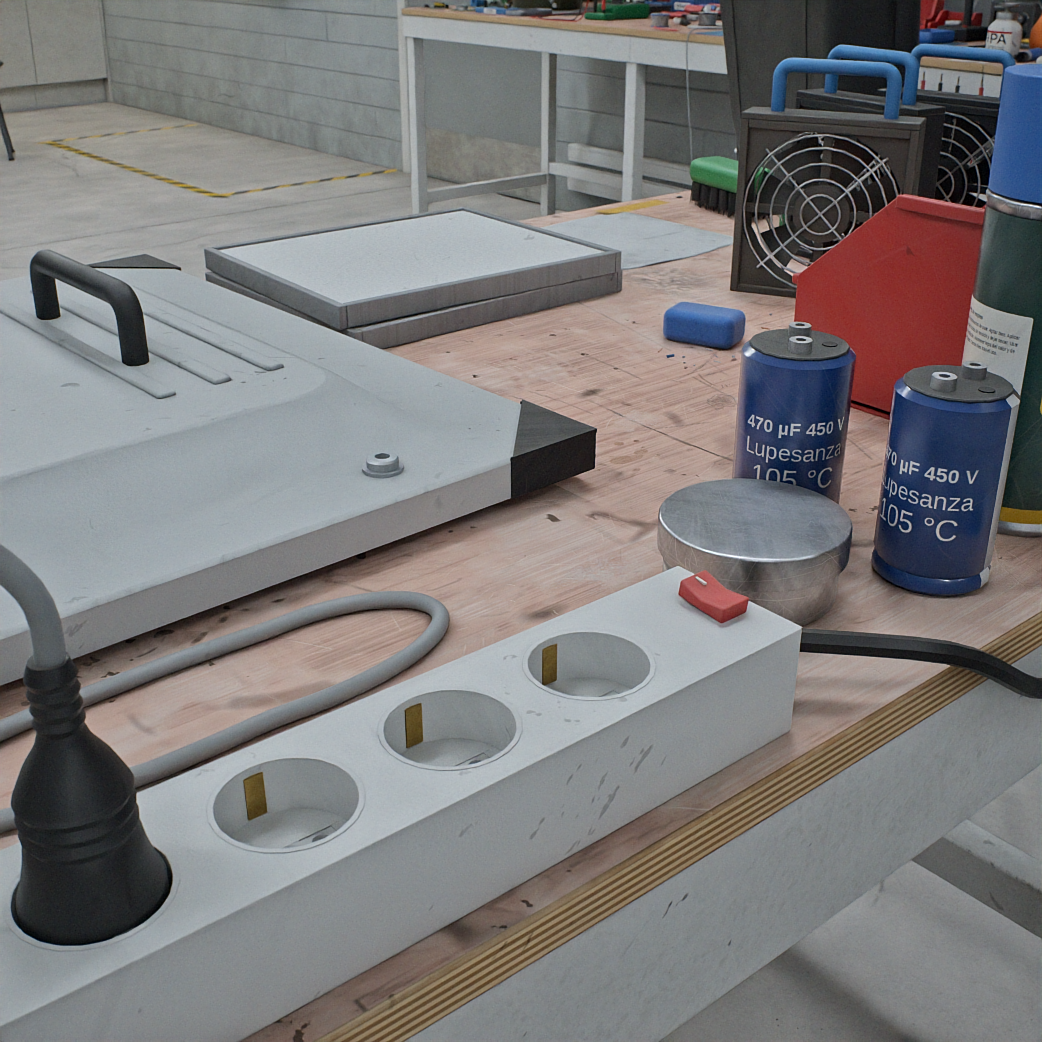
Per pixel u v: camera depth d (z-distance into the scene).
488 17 3.837
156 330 0.700
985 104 0.970
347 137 6.004
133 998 0.294
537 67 4.860
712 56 3.225
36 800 0.286
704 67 3.255
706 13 3.380
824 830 0.467
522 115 5.004
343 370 0.709
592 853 0.387
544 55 4.560
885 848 0.507
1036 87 0.510
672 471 0.651
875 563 0.548
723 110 4.222
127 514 0.534
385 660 0.475
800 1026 1.337
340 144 6.067
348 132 5.986
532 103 4.939
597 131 4.707
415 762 0.359
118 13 7.542
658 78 4.403
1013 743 0.556
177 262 4.258
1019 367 0.553
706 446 0.681
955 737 0.514
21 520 0.512
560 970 0.387
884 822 0.498
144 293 0.768
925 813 0.520
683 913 0.423
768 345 0.557
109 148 6.357
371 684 0.466
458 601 0.529
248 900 0.309
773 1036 1.325
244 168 5.824
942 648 0.458
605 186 4.697
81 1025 0.286
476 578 0.547
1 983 0.283
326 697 0.454
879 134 0.872
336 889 0.325
